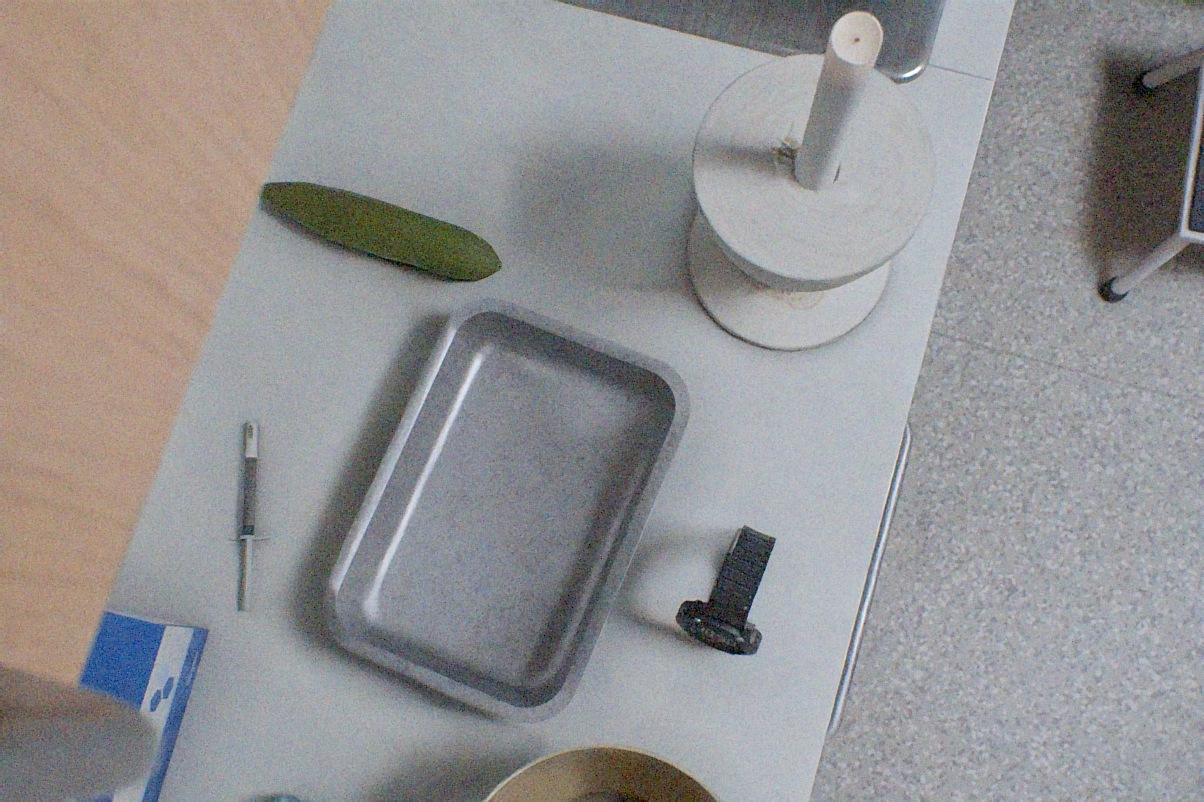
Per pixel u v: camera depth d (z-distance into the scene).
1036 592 1.650
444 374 0.785
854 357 0.807
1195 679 1.619
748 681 0.768
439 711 0.773
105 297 0.198
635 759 0.704
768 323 0.801
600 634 0.778
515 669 0.772
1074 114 1.786
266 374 0.822
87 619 0.222
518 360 0.813
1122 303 1.726
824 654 0.769
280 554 0.797
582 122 0.849
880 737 1.621
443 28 0.868
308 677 0.781
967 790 1.603
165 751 0.762
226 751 0.773
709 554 0.785
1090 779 1.599
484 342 0.811
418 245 0.796
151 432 0.227
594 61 0.858
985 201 1.765
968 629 1.645
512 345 0.812
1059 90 1.794
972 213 1.762
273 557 0.797
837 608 0.775
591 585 0.778
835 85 0.554
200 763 0.773
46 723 0.144
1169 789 1.593
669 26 0.859
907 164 0.672
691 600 0.719
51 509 0.200
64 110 0.174
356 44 0.869
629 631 0.778
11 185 0.167
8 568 0.192
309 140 0.855
